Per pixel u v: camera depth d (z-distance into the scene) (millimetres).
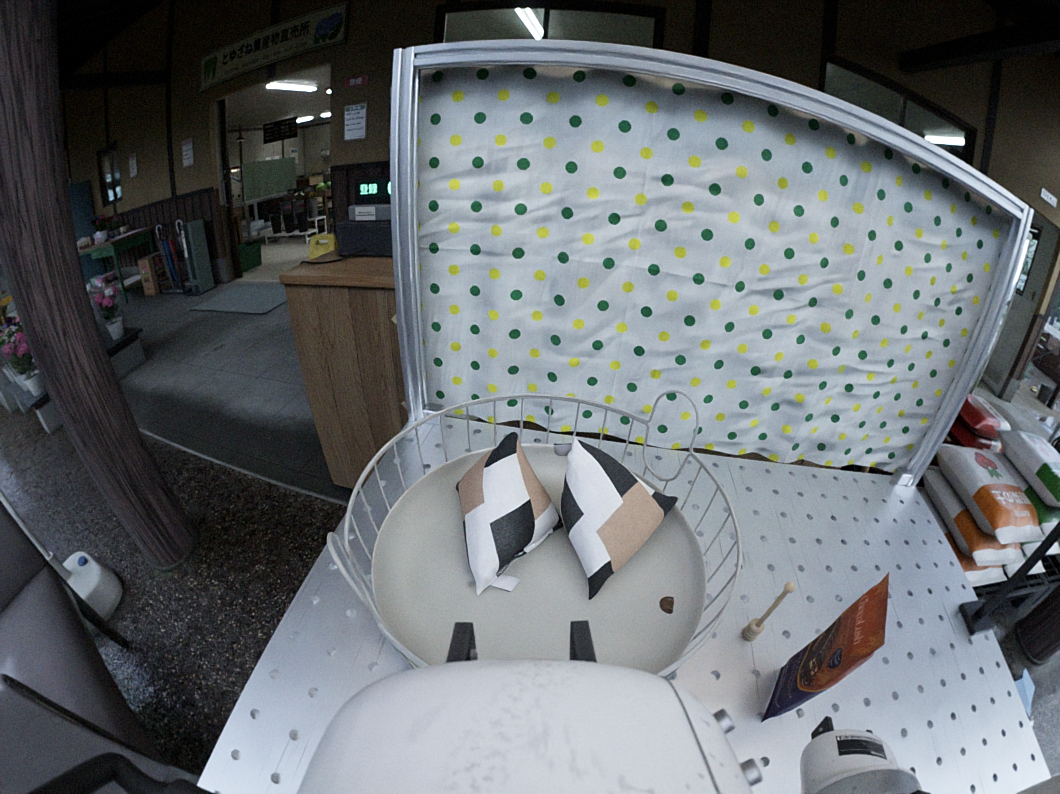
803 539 525
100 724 281
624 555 447
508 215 537
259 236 6086
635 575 474
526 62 404
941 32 1335
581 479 440
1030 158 1531
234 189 7907
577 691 50
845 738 148
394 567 446
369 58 2365
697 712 51
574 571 476
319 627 373
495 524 436
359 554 467
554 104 455
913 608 395
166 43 2088
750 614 425
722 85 375
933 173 373
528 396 566
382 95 2542
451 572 460
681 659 264
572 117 460
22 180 323
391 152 469
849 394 597
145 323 2752
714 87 403
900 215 429
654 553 503
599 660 378
